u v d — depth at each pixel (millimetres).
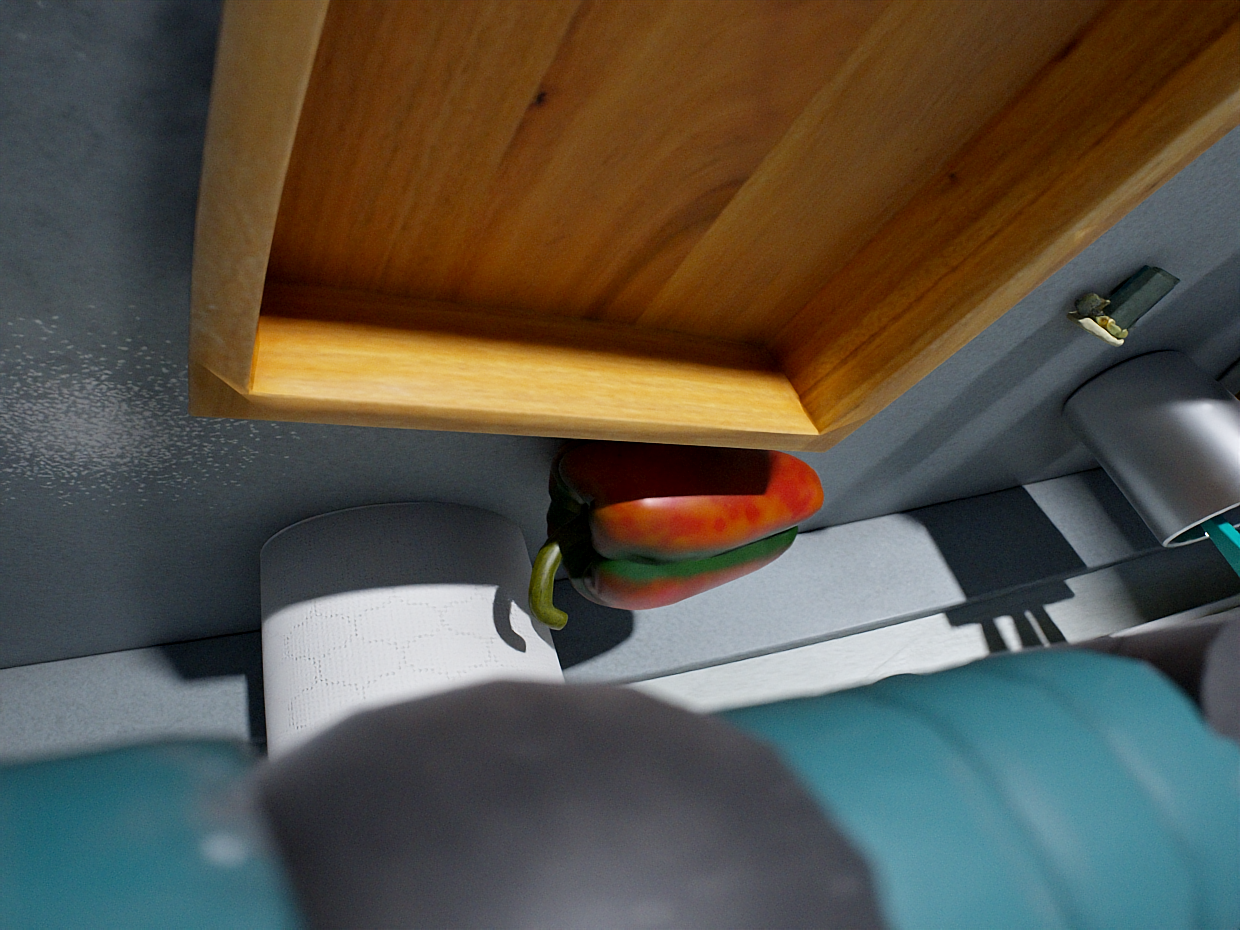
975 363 263
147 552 260
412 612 236
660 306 181
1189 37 106
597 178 139
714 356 192
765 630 359
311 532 258
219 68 69
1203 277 239
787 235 166
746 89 126
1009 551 383
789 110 132
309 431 213
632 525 203
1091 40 121
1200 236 214
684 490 208
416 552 253
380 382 136
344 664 221
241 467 222
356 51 103
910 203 161
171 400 185
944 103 136
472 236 147
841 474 334
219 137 77
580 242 155
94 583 275
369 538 253
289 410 129
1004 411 310
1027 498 407
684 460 215
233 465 220
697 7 108
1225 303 261
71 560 253
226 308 102
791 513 226
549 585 221
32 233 127
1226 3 101
